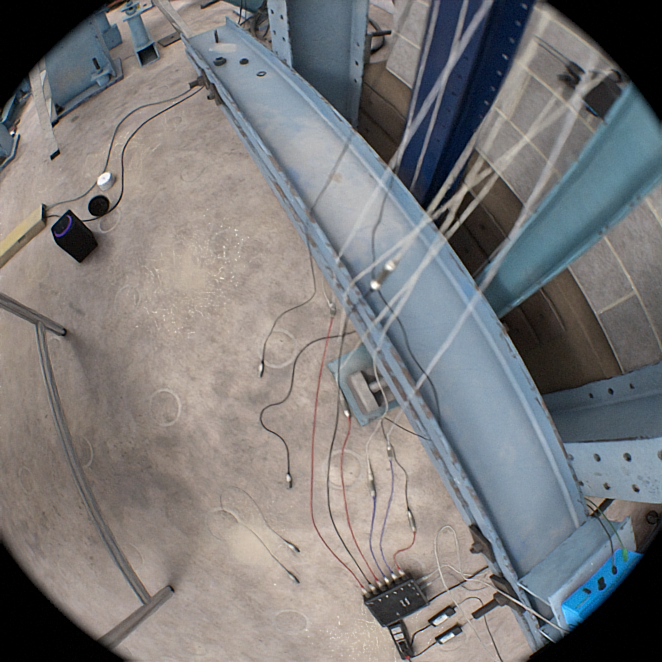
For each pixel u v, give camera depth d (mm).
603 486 517
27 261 1441
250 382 1274
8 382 1245
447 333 776
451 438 711
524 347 1152
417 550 1092
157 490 1149
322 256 890
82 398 1242
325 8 839
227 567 1068
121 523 1096
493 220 1005
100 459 1171
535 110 679
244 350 1308
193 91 1770
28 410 1212
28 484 1102
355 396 1190
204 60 1110
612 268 706
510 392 737
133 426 1218
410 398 728
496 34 456
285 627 987
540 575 509
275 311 1350
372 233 846
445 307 794
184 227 1461
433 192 1054
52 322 1220
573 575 404
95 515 908
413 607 954
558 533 627
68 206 1533
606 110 282
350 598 1034
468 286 765
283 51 950
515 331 1156
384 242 839
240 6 1847
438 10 424
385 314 789
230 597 1026
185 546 1086
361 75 1153
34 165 1680
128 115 1731
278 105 990
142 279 1392
